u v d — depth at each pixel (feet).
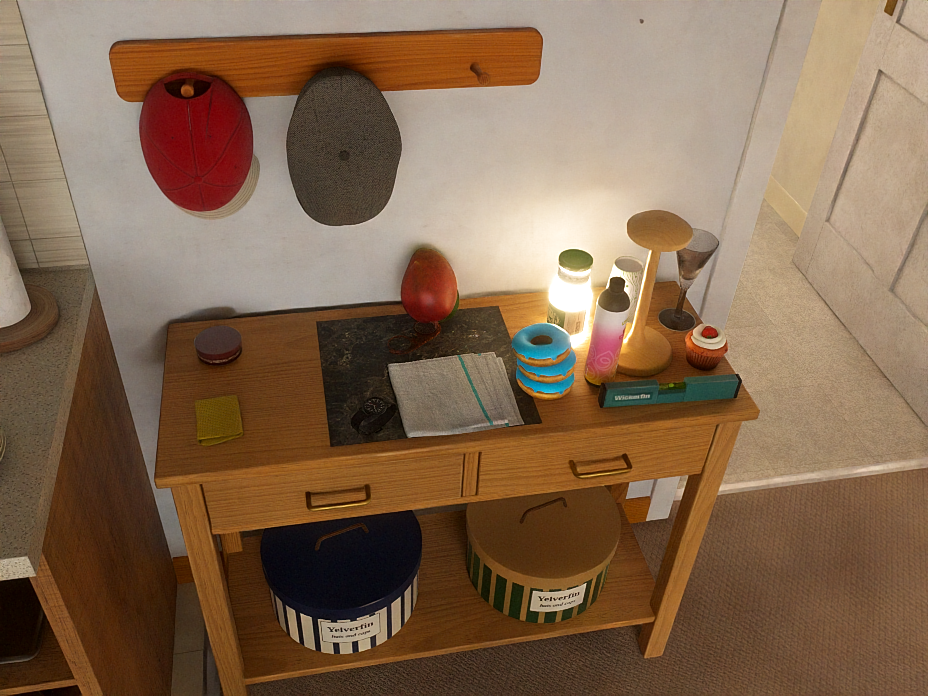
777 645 6.654
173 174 4.256
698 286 5.978
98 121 4.477
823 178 9.868
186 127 4.145
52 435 3.958
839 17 9.952
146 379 5.586
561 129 5.012
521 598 5.989
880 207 9.004
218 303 5.322
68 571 3.990
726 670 6.479
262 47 4.335
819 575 7.161
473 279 5.575
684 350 5.266
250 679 5.746
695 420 4.834
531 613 6.071
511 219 5.339
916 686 6.438
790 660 6.561
